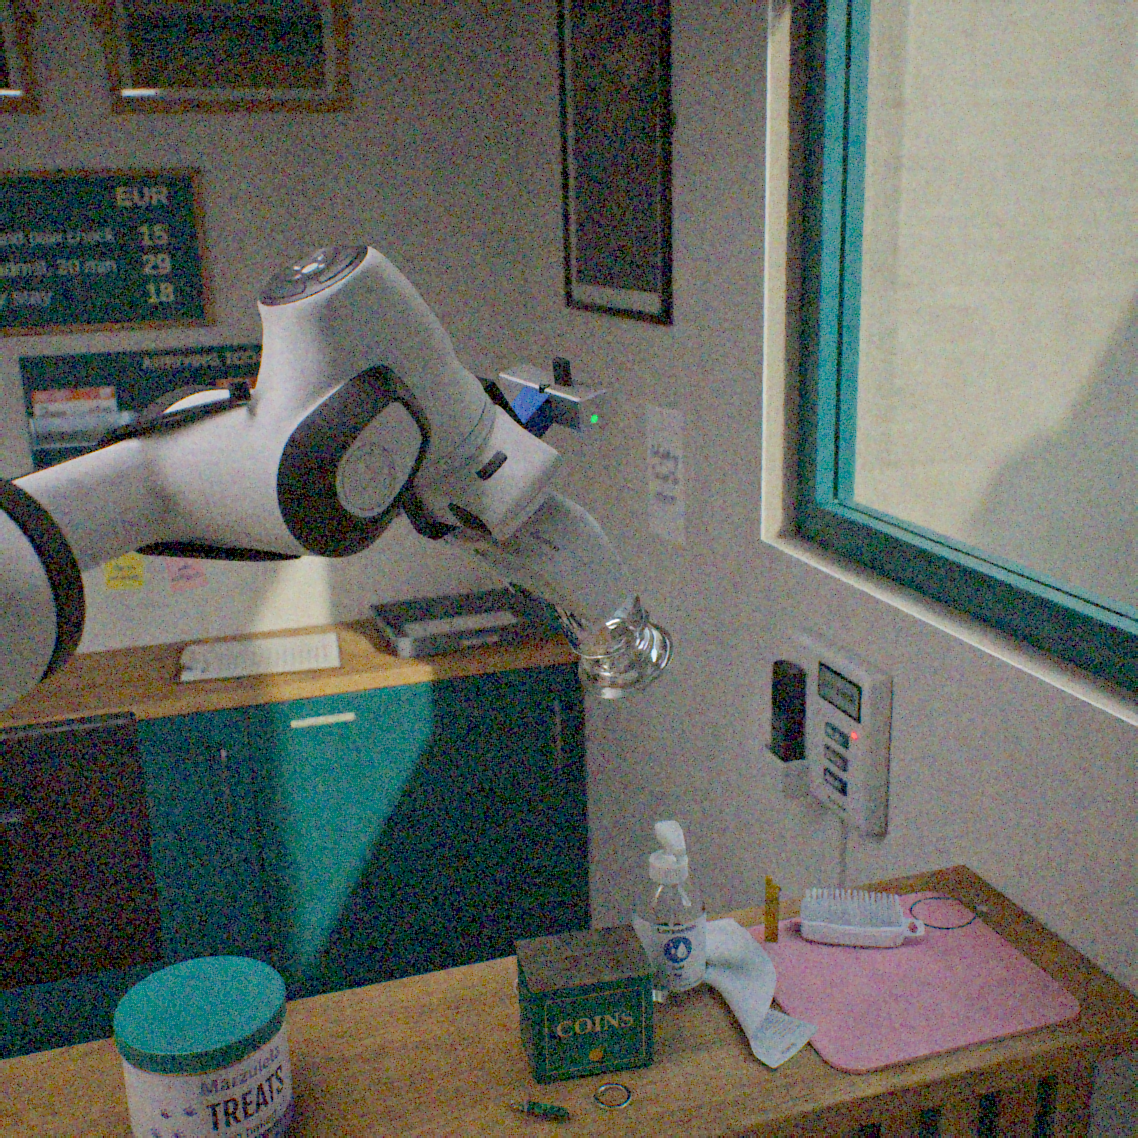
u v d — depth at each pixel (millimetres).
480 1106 1008
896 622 1439
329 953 2564
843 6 1537
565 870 2686
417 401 746
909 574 1495
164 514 758
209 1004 960
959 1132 1156
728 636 1886
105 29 2338
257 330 2570
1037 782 1229
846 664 1495
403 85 2541
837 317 1637
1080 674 1214
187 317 2507
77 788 1124
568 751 2619
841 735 1509
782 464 1727
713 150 1756
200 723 2366
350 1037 1097
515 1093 1021
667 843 1089
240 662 2516
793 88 1601
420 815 2551
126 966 1154
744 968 1170
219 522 738
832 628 1582
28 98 2327
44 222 2388
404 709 2485
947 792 1379
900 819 1477
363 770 2490
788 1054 1058
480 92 2590
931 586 1454
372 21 2494
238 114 2461
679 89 1840
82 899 1135
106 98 2384
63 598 597
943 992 1129
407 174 2585
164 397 782
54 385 2465
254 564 2684
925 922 1240
